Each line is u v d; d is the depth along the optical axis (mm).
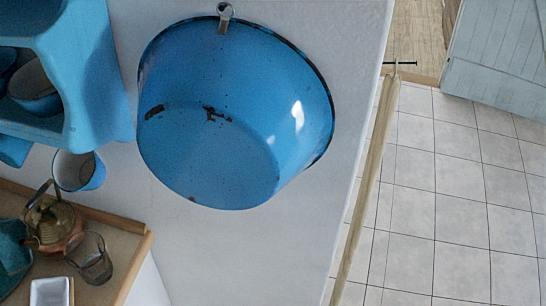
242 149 474
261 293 968
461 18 2330
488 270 1806
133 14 513
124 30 534
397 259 1862
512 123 2554
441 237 1943
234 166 499
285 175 510
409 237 1945
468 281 1771
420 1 3747
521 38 2233
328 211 692
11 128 533
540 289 1709
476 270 1809
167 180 555
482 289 1737
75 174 699
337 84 515
